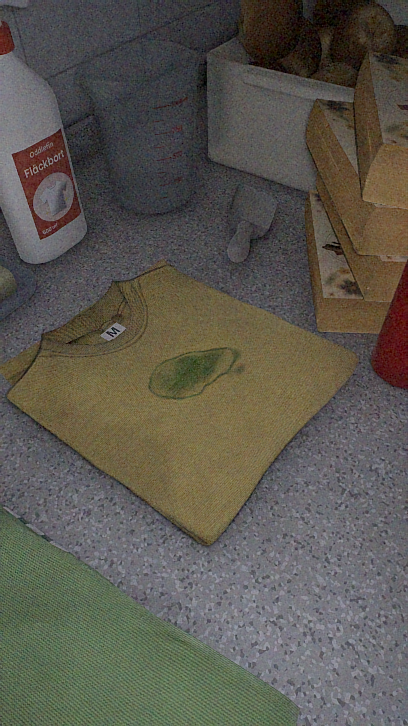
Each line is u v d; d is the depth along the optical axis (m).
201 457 0.352
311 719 0.268
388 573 0.316
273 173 0.613
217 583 0.313
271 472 0.362
